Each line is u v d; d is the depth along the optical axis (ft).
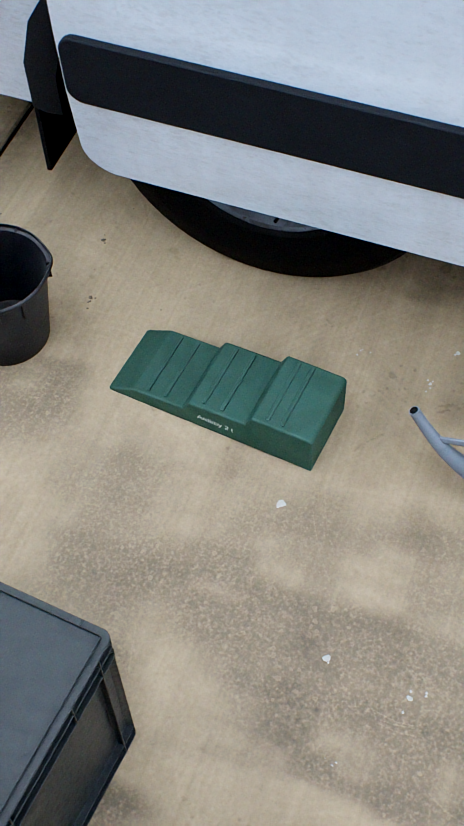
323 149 6.021
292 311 8.083
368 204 6.361
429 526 7.129
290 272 8.096
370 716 6.468
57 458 7.433
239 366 7.531
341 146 5.955
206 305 8.121
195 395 7.415
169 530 7.134
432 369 7.792
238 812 6.184
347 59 5.545
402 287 8.193
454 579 6.929
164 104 6.166
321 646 6.702
